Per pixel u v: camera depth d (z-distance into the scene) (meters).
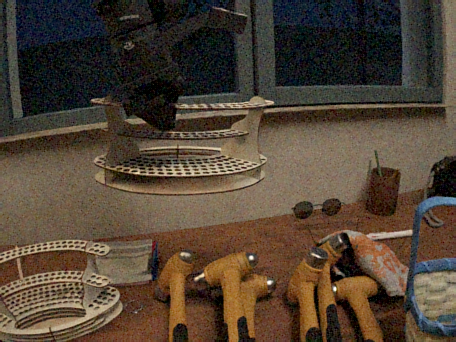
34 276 0.483
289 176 0.819
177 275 0.501
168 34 0.369
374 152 0.829
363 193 0.885
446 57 0.823
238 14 0.357
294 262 0.637
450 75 0.843
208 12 0.360
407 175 0.905
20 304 0.467
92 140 0.695
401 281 0.503
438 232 0.676
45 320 0.470
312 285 0.477
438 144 0.903
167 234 0.764
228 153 0.516
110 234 0.766
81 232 0.749
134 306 0.529
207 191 0.450
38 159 0.678
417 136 0.874
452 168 0.804
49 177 0.695
